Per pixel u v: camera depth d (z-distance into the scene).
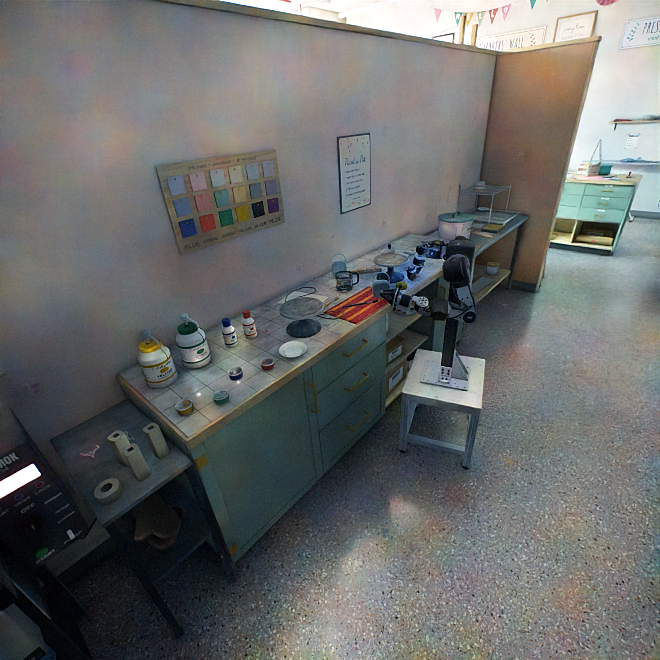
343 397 1.898
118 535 1.113
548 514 1.813
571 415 2.371
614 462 2.046
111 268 1.405
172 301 1.634
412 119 2.598
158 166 1.412
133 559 1.182
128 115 1.298
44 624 0.994
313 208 2.122
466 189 3.635
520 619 1.450
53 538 0.964
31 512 0.903
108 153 1.287
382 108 2.319
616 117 5.799
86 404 1.484
